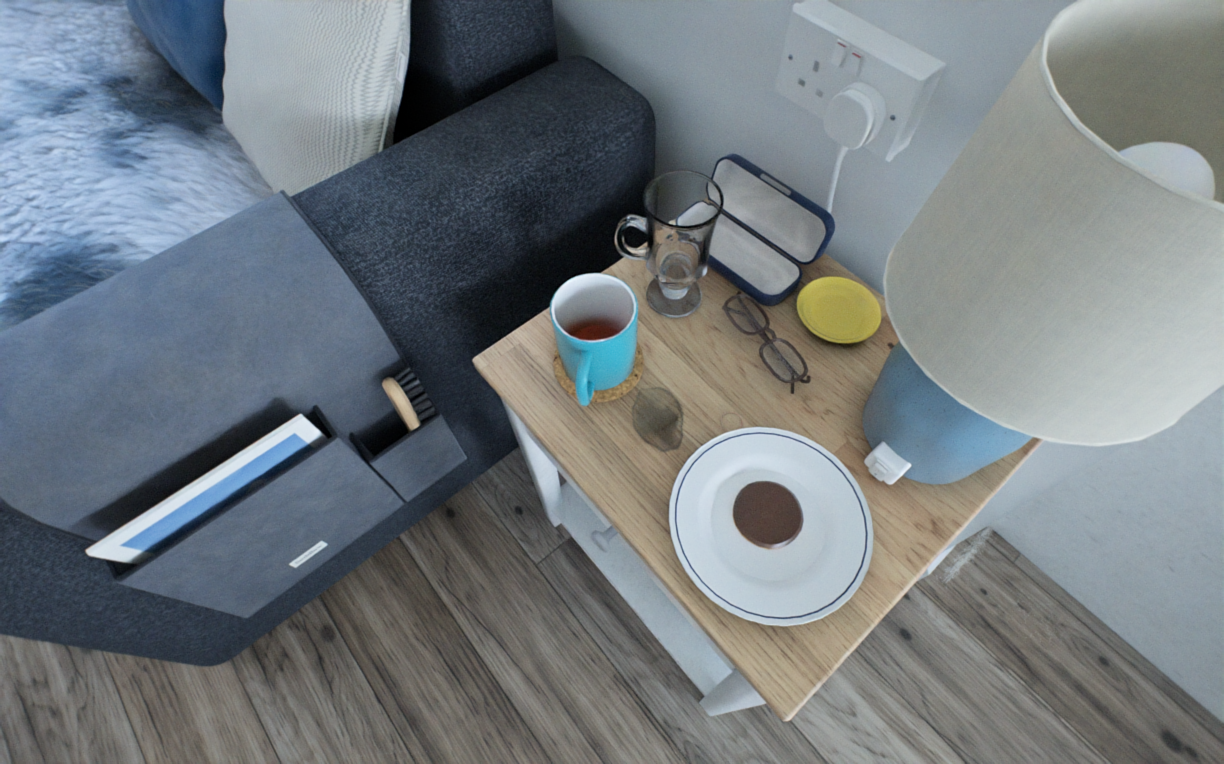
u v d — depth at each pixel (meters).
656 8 0.746
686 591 0.533
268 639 1.036
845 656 0.506
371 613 1.054
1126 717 0.958
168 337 0.566
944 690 0.981
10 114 1.092
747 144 0.761
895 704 0.972
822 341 0.659
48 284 0.866
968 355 0.373
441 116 0.875
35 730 0.974
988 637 1.018
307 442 0.654
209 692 0.997
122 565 0.607
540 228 0.743
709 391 0.631
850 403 0.621
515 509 1.141
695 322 0.674
